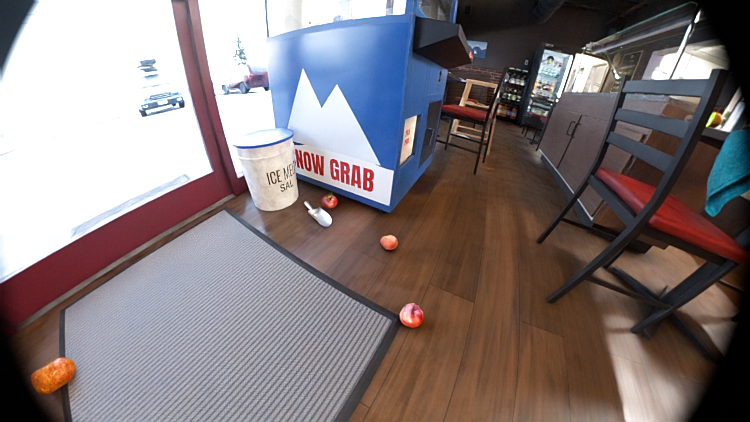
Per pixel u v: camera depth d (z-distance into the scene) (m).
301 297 0.614
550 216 1.067
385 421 0.347
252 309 0.557
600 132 0.912
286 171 0.944
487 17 3.633
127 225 0.623
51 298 0.368
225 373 0.389
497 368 0.434
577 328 0.491
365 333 0.530
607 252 0.409
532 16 2.855
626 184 0.441
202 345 0.435
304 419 0.335
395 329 0.545
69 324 0.344
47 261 0.358
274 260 0.733
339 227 0.929
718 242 0.205
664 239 0.307
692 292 0.273
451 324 0.558
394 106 0.687
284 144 0.870
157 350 0.387
